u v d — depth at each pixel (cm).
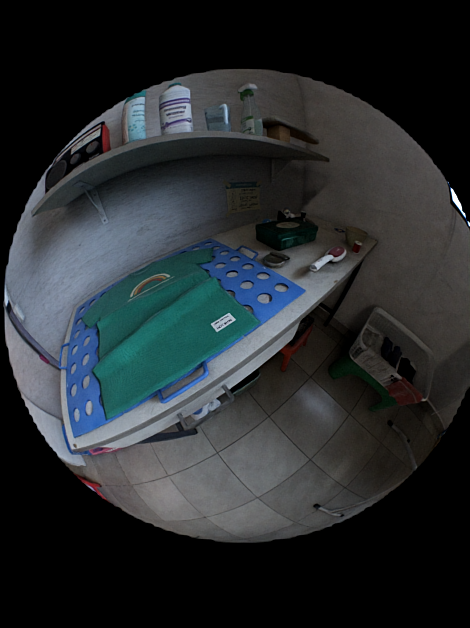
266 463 55.3
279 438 65.5
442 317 34.6
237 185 53.5
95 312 31.2
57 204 12.2
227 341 23.7
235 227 67.9
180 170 37.5
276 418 74.3
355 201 55.9
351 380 83.1
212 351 22.4
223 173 46.9
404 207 35.1
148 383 18.8
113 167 17.2
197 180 43.6
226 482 47.1
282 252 45.7
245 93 12.9
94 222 29.9
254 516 26.2
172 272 40.4
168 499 31.6
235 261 42.3
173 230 51.1
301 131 28.7
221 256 45.2
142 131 12.5
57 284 28.5
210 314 28.2
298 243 48.0
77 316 31.4
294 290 32.0
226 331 25.2
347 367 72.0
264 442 64.7
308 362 97.7
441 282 31.7
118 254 42.2
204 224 57.6
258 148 33.4
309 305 29.2
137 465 46.8
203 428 71.8
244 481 47.6
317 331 115.0
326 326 116.7
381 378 52.0
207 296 31.4
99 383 18.0
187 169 38.6
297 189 73.8
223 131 19.6
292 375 92.6
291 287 32.7
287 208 62.2
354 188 51.6
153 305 31.1
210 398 28.2
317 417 71.0
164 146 18.5
